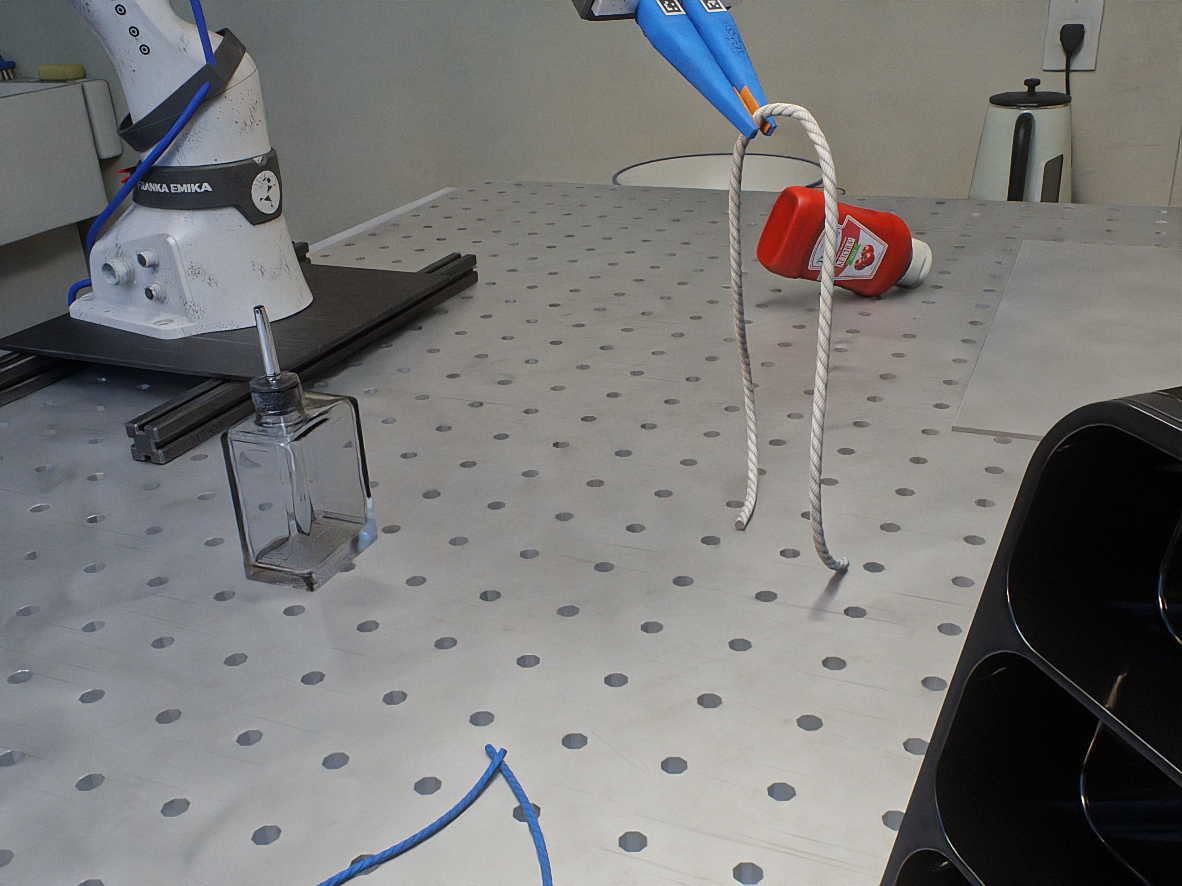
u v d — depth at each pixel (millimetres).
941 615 642
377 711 587
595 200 1606
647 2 640
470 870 487
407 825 512
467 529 757
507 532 751
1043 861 360
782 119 2170
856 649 616
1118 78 1943
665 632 639
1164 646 352
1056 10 1930
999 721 367
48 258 2813
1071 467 336
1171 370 936
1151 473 346
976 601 653
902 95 2076
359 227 1539
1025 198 1801
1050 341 1009
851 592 667
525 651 629
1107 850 372
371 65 2439
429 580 701
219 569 725
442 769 545
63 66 2659
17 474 869
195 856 502
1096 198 2027
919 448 836
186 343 1012
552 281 1261
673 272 1271
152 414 883
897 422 880
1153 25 1896
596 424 903
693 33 637
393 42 2400
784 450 844
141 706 601
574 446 868
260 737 580
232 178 1007
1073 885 352
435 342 1097
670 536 736
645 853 491
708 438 869
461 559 722
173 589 706
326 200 2612
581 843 498
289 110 2555
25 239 2750
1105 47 1933
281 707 594
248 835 512
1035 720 371
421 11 2351
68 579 723
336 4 2414
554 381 990
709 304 1162
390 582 701
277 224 1059
